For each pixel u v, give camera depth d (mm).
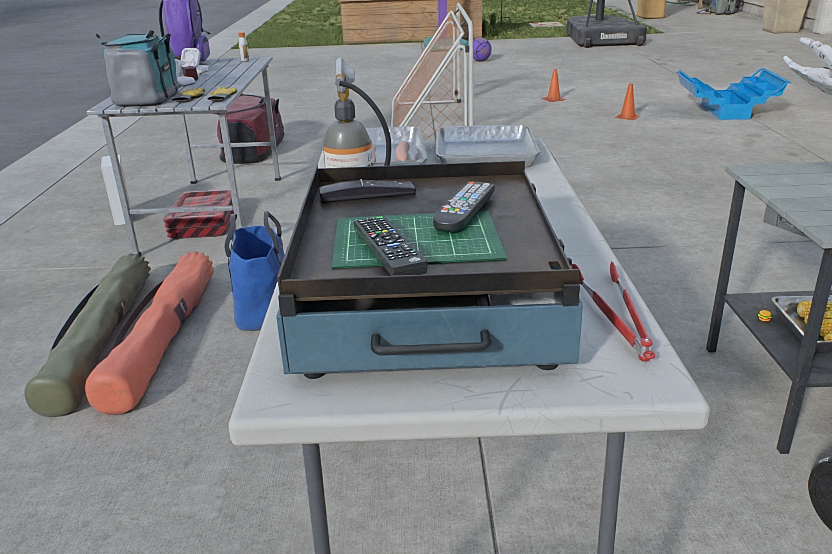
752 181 1947
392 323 909
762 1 8951
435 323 910
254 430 894
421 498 1774
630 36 7474
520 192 1212
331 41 8489
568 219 1441
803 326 2034
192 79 3183
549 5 10926
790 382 2154
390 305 1089
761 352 2302
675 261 2913
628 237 3141
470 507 1742
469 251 1000
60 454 1968
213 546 1659
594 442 1939
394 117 4927
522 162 1285
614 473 1053
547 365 966
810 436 1934
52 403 2090
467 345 885
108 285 2582
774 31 7893
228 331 2530
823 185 1902
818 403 2059
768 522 1670
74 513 1768
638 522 1682
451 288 897
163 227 3422
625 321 1078
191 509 1767
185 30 3437
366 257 993
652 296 2657
